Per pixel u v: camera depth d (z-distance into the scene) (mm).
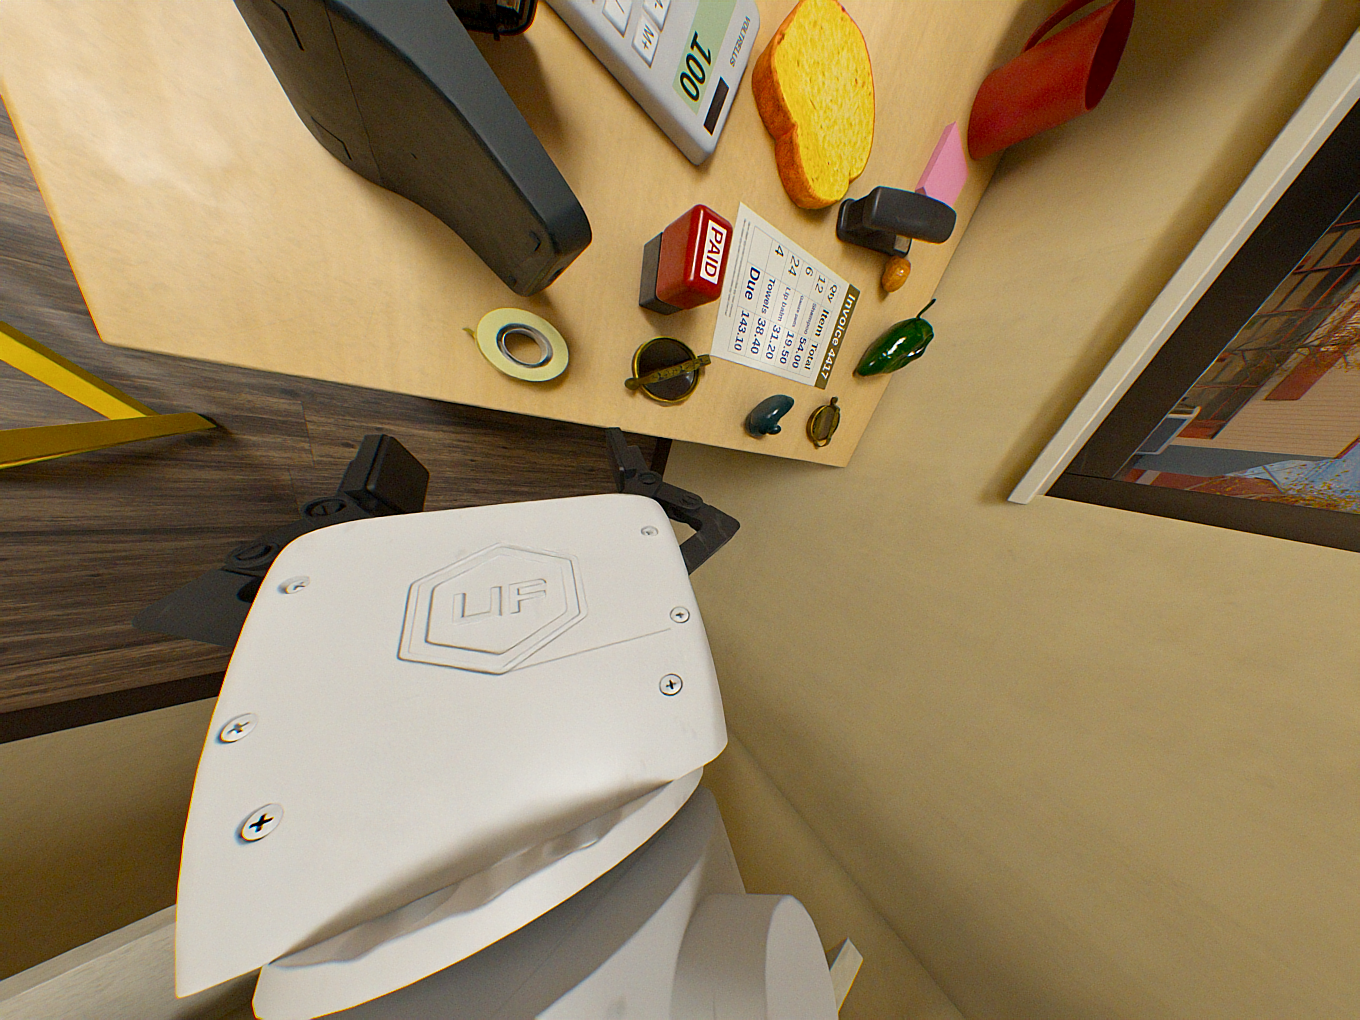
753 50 219
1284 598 280
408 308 186
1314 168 324
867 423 554
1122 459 419
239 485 630
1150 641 335
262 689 58
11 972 369
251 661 61
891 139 312
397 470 119
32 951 384
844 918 541
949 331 466
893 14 258
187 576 650
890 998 468
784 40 210
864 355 446
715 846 60
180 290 144
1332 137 317
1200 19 308
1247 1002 296
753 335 330
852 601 585
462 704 61
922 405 494
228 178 138
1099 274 358
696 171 234
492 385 227
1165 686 328
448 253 185
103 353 488
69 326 464
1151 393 401
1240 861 298
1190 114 313
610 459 158
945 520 473
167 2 117
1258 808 291
